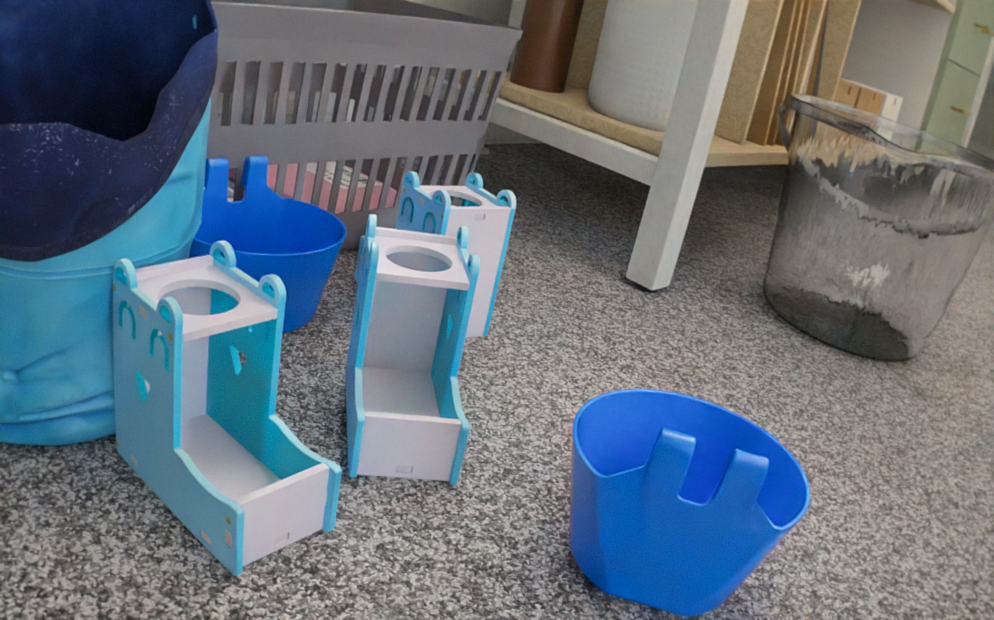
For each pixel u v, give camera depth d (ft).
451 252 1.899
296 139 2.415
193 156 1.559
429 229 2.215
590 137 3.105
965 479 2.158
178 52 1.729
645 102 3.125
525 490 1.769
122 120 1.845
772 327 2.993
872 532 1.834
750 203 4.926
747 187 5.390
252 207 2.345
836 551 1.741
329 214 2.358
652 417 1.733
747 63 3.294
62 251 1.326
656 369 2.461
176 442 1.395
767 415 2.311
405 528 1.576
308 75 2.319
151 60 1.756
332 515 1.495
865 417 2.422
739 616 1.492
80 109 1.823
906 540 1.819
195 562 1.366
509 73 3.944
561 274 3.050
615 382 2.331
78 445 1.582
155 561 1.344
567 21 3.446
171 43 1.725
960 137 6.219
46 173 1.257
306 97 2.357
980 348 3.324
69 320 1.414
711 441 1.718
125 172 1.342
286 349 2.132
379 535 1.541
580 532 1.502
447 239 1.938
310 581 1.388
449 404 1.820
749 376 2.543
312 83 3.561
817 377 2.639
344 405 1.941
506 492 1.750
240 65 2.142
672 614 1.472
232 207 2.299
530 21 3.476
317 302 2.252
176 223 1.533
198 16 1.673
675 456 1.296
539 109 3.392
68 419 1.523
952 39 4.928
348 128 2.533
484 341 2.409
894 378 2.771
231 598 1.307
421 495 1.683
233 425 1.659
